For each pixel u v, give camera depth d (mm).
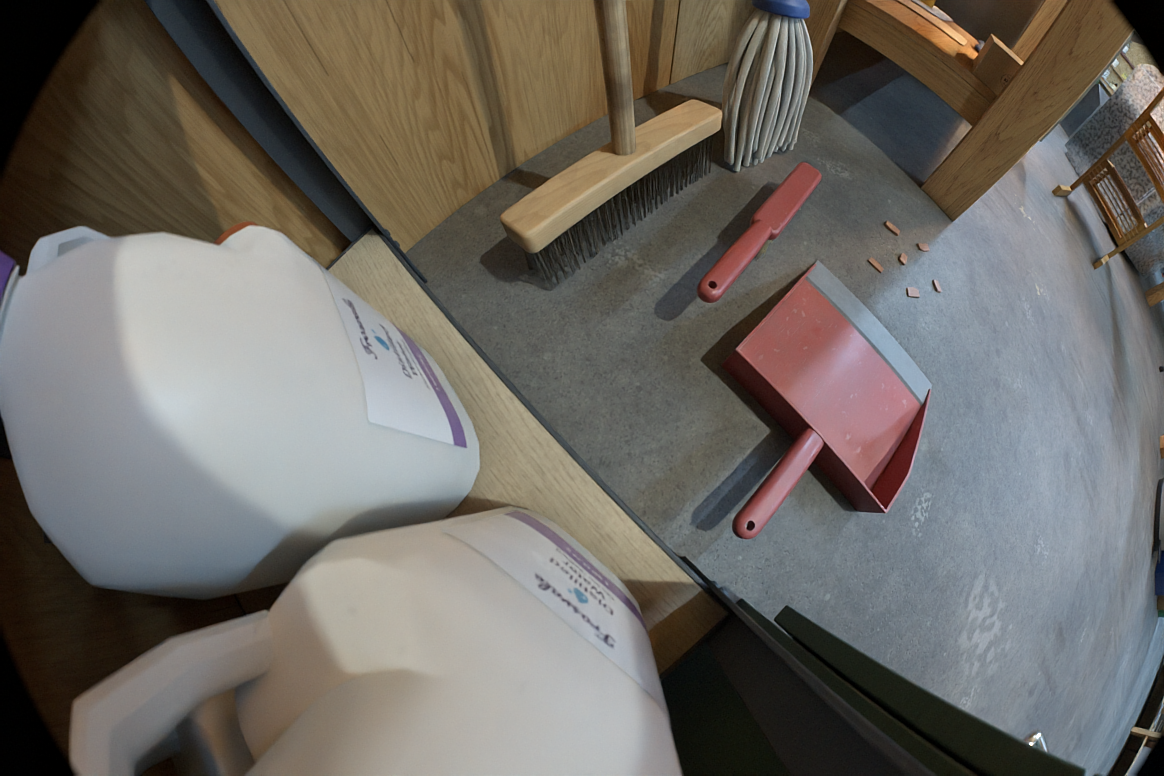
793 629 225
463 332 283
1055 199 500
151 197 114
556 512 254
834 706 78
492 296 401
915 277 406
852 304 391
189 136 114
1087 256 455
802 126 470
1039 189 498
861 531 337
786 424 351
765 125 366
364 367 131
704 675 257
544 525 211
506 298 400
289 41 125
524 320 393
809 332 382
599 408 371
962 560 320
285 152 184
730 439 363
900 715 97
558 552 177
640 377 378
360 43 173
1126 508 287
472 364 278
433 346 282
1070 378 369
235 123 142
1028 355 380
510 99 341
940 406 365
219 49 75
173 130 97
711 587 234
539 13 256
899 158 465
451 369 278
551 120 411
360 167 278
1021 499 330
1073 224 482
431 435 176
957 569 318
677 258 408
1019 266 421
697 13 365
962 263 415
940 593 313
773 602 325
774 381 371
